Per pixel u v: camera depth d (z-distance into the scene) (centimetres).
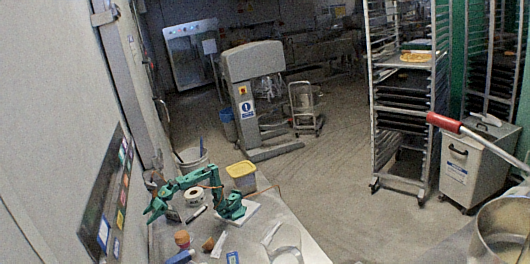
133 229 88.7
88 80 84.5
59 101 57.4
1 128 33.0
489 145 49.4
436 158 248.1
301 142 364.4
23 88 41.8
